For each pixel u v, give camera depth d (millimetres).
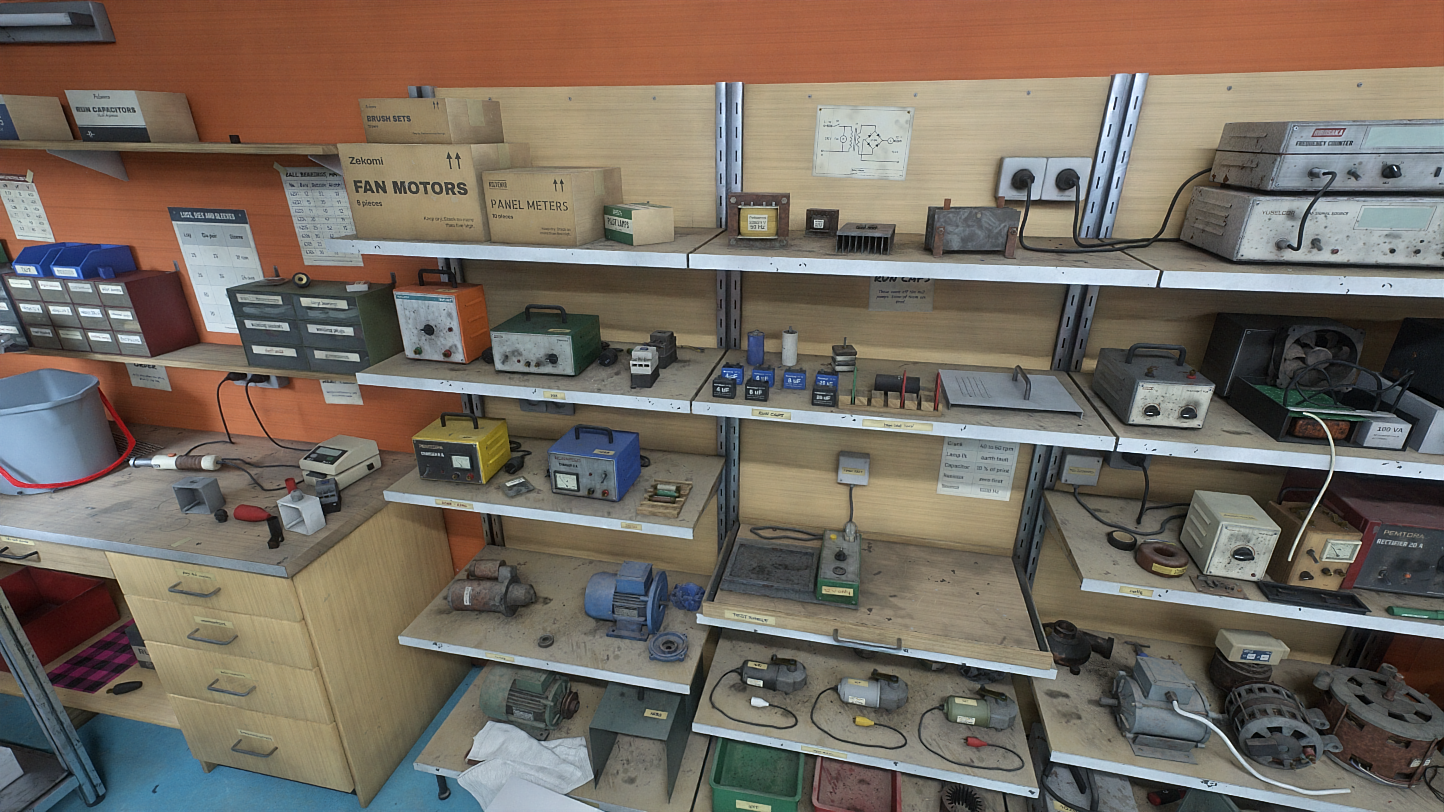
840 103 1450
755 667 1733
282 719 1834
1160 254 1235
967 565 1693
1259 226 1098
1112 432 1250
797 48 1458
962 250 1288
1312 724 1371
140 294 1954
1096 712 1535
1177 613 1733
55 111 1861
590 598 1733
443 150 1331
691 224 1623
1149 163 1369
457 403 2024
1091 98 1348
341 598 1775
